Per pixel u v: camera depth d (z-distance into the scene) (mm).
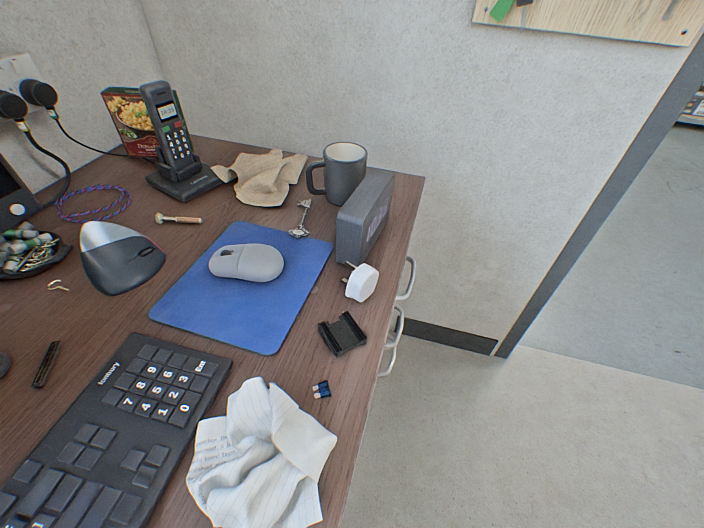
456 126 767
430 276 1101
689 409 1187
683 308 1520
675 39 567
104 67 715
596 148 724
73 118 677
